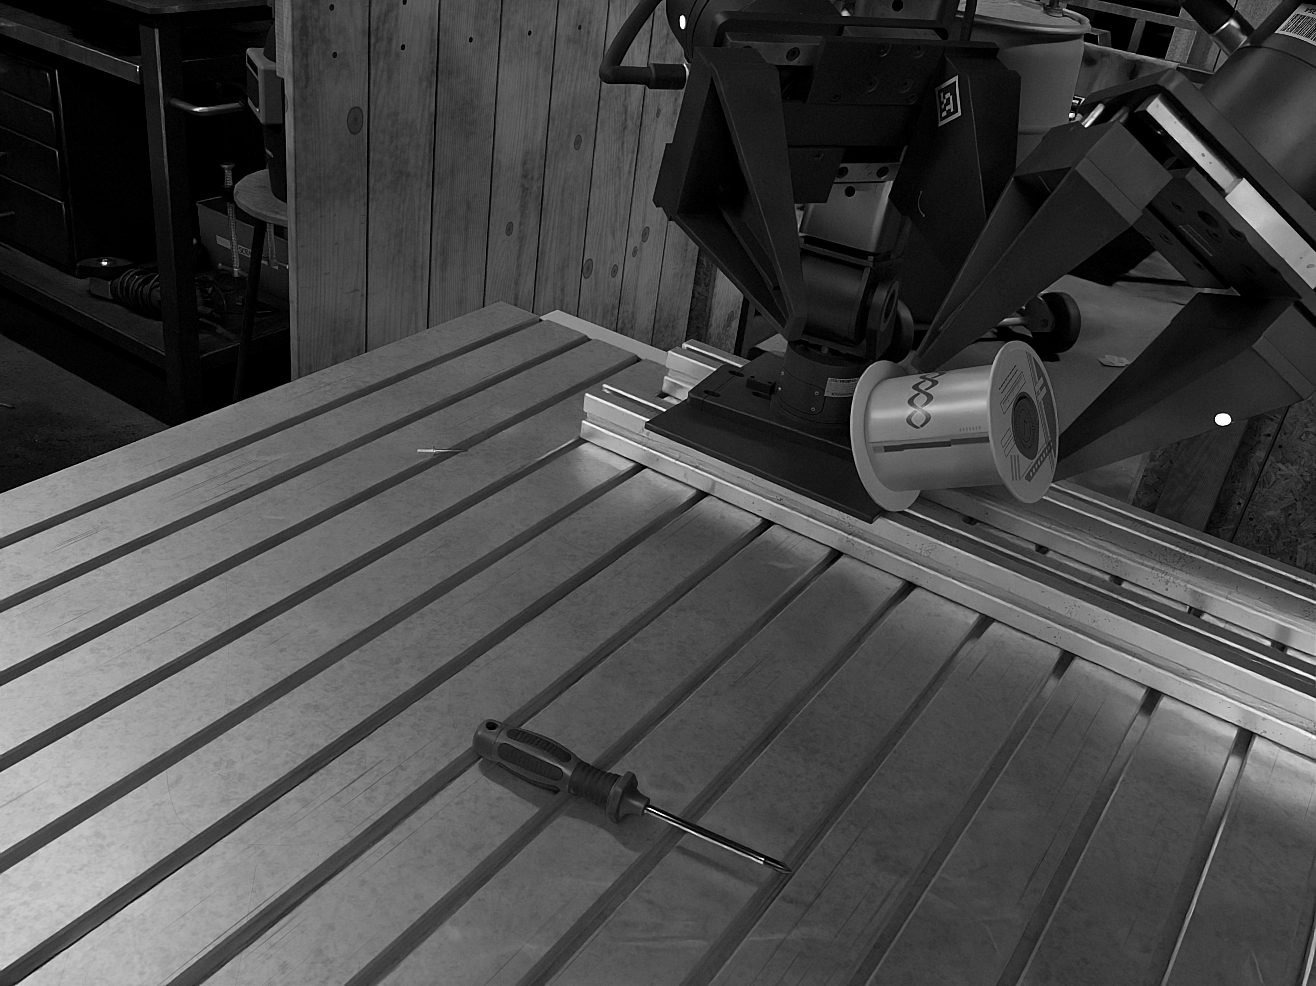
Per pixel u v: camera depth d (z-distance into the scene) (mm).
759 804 669
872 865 641
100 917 565
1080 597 812
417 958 558
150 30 2175
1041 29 3136
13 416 2636
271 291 2812
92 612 736
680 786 673
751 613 820
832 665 796
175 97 2247
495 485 922
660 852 647
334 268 1798
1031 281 401
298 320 1782
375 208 1817
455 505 889
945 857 669
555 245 2197
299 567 800
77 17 2428
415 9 1731
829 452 926
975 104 477
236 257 2438
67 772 627
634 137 2261
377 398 1012
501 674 734
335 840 611
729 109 439
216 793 627
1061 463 440
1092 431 435
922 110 507
